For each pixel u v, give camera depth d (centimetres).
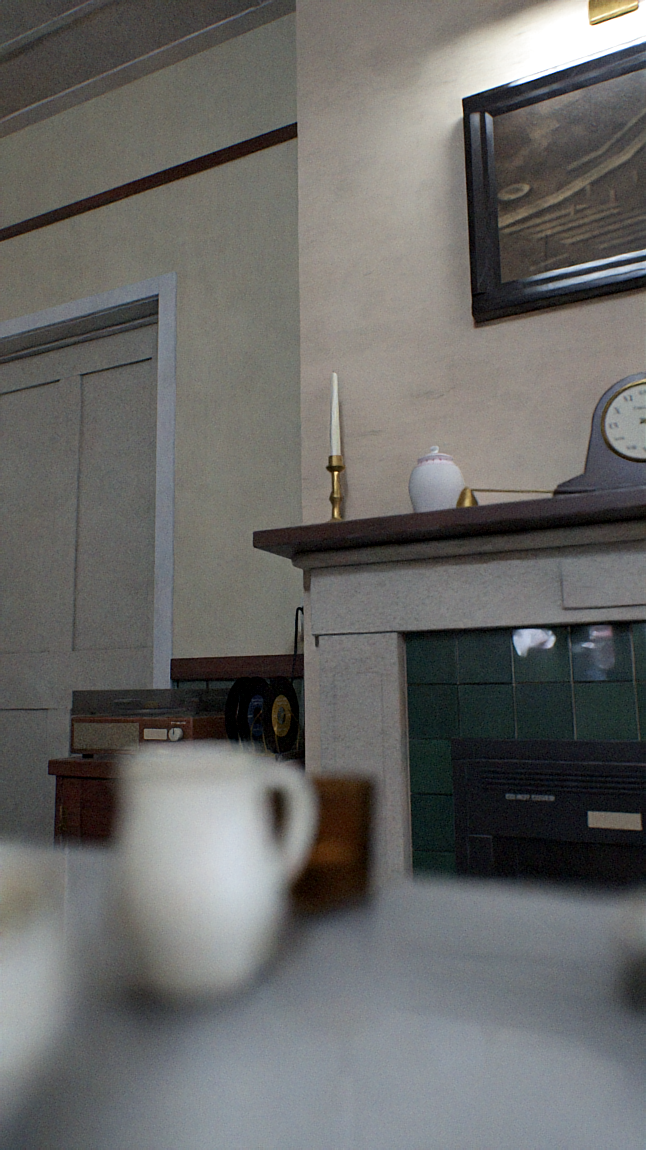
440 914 41.0
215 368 219.0
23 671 250.6
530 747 139.2
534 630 141.9
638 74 144.3
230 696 165.7
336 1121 21.6
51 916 19.8
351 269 169.2
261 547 151.2
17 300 257.8
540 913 40.9
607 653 136.0
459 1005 29.3
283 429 206.8
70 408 256.1
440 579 146.6
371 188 169.5
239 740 164.8
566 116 149.3
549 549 138.6
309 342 171.5
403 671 151.4
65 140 257.4
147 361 246.1
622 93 145.1
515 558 141.0
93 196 246.2
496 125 155.4
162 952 28.3
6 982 17.3
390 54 171.7
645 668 133.1
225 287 221.1
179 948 28.1
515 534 138.2
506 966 33.3
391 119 169.5
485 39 162.1
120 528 242.4
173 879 28.4
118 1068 24.8
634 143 143.0
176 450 221.4
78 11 221.8
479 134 156.0
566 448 144.4
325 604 156.3
